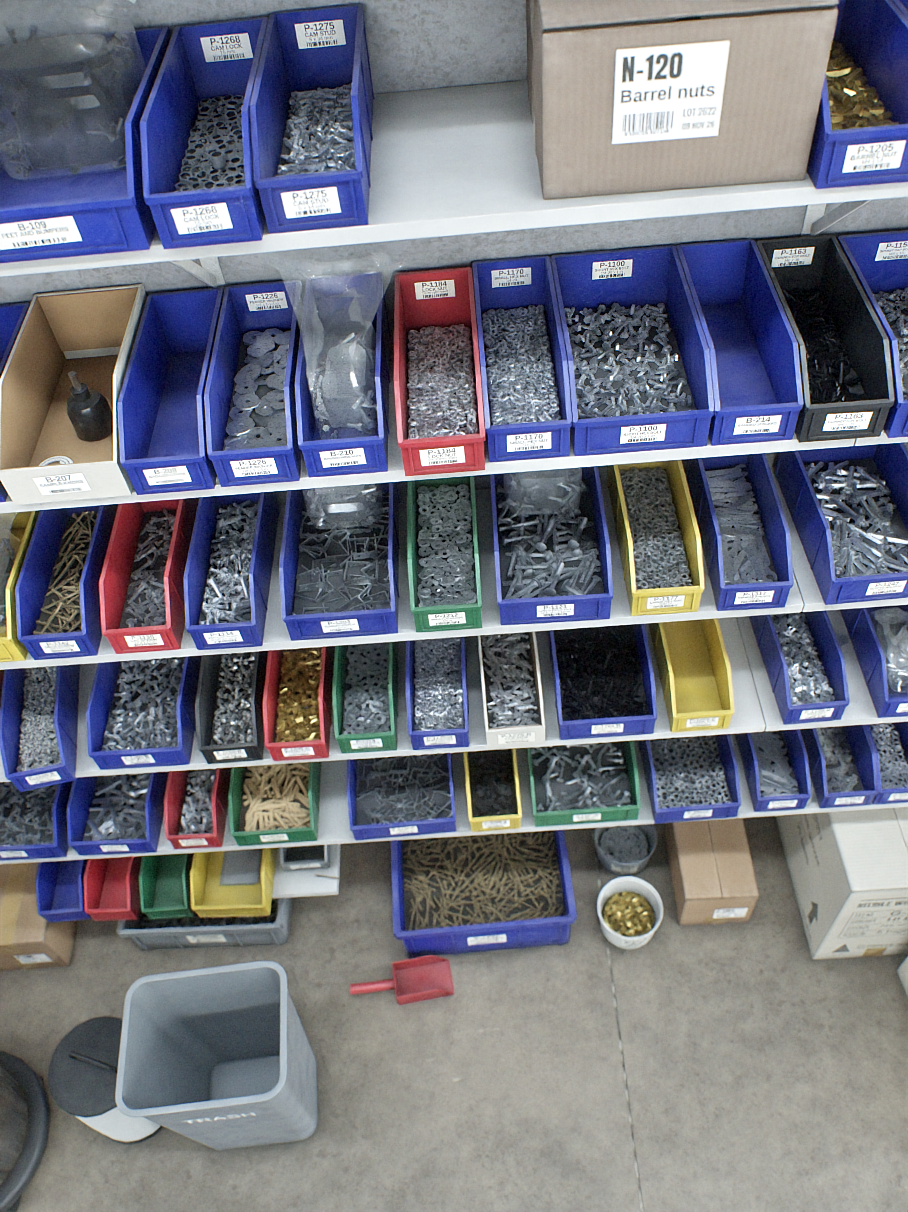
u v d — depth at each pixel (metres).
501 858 2.478
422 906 2.419
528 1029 2.294
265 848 2.259
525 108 1.122
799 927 2.392
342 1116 2.207
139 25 1.111
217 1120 1.911
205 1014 2.077
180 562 1.553
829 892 2.177
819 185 0.963
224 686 1.864
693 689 1.796
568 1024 2.294
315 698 1.810
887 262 1.347
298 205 0.970
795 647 1.804
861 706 1.751
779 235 1.337
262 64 1.012
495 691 1.801
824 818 2.176
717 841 2.379
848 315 1.282
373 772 2.102
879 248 1.330
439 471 1.230
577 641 1.865
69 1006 2.410
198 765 1.788
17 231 0.973
